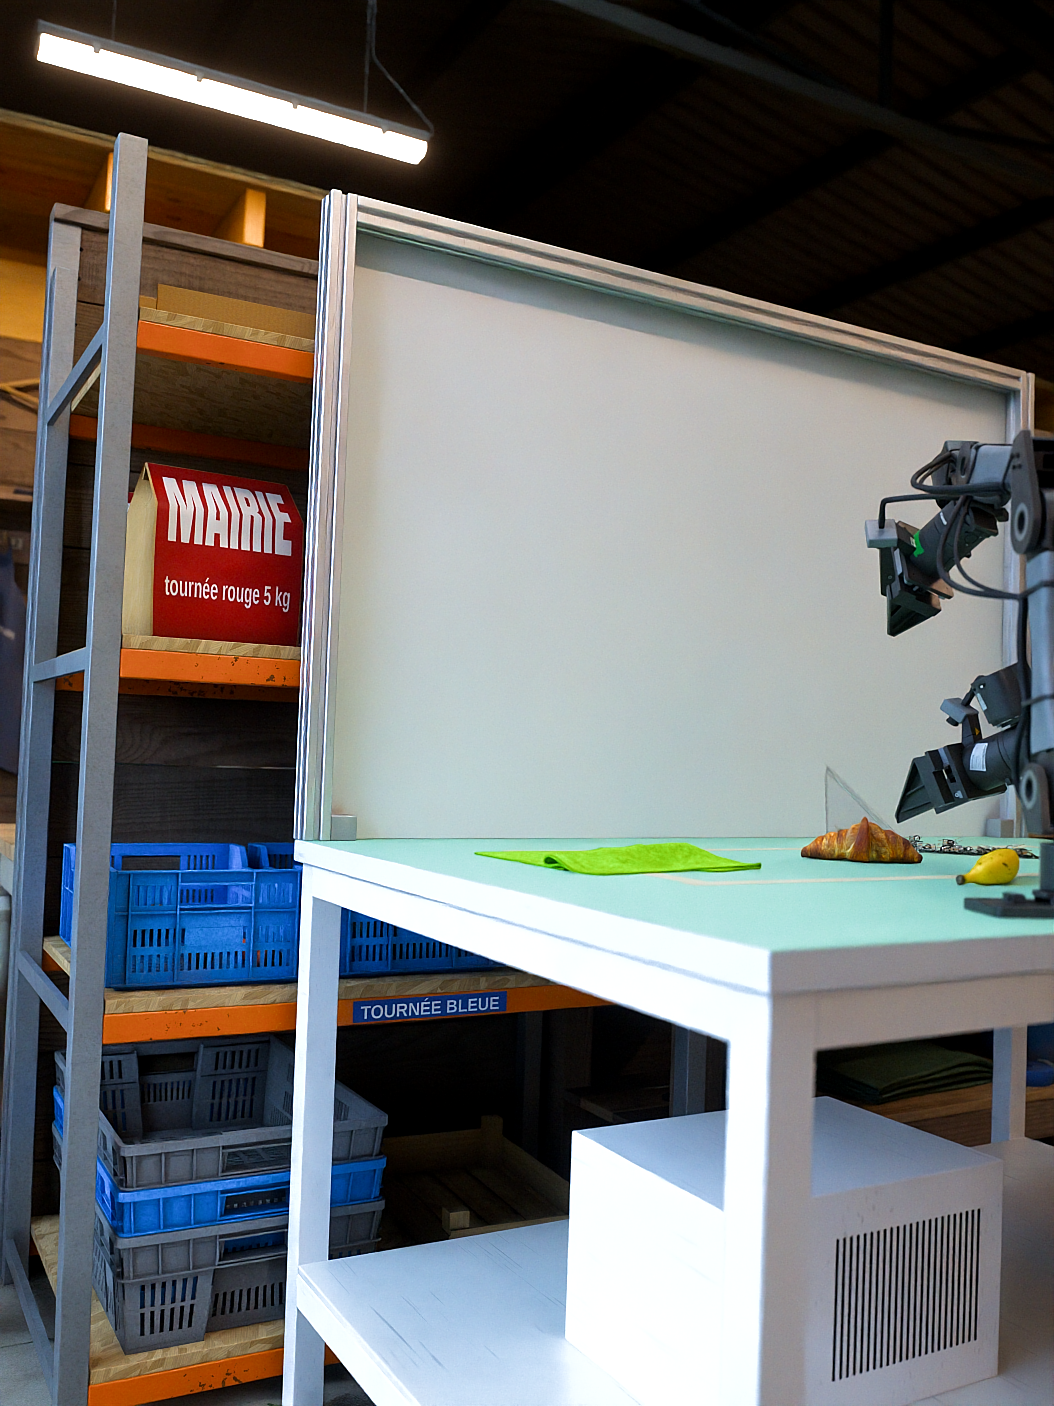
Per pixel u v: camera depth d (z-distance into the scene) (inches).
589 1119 107.56
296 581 76.06
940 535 60.04
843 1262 53.12
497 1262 69.12
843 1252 53.13
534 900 46.20
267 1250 71.49
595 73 353.38
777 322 86.60
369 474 73.25
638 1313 54.98
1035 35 292.24
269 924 72.92
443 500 75.55
